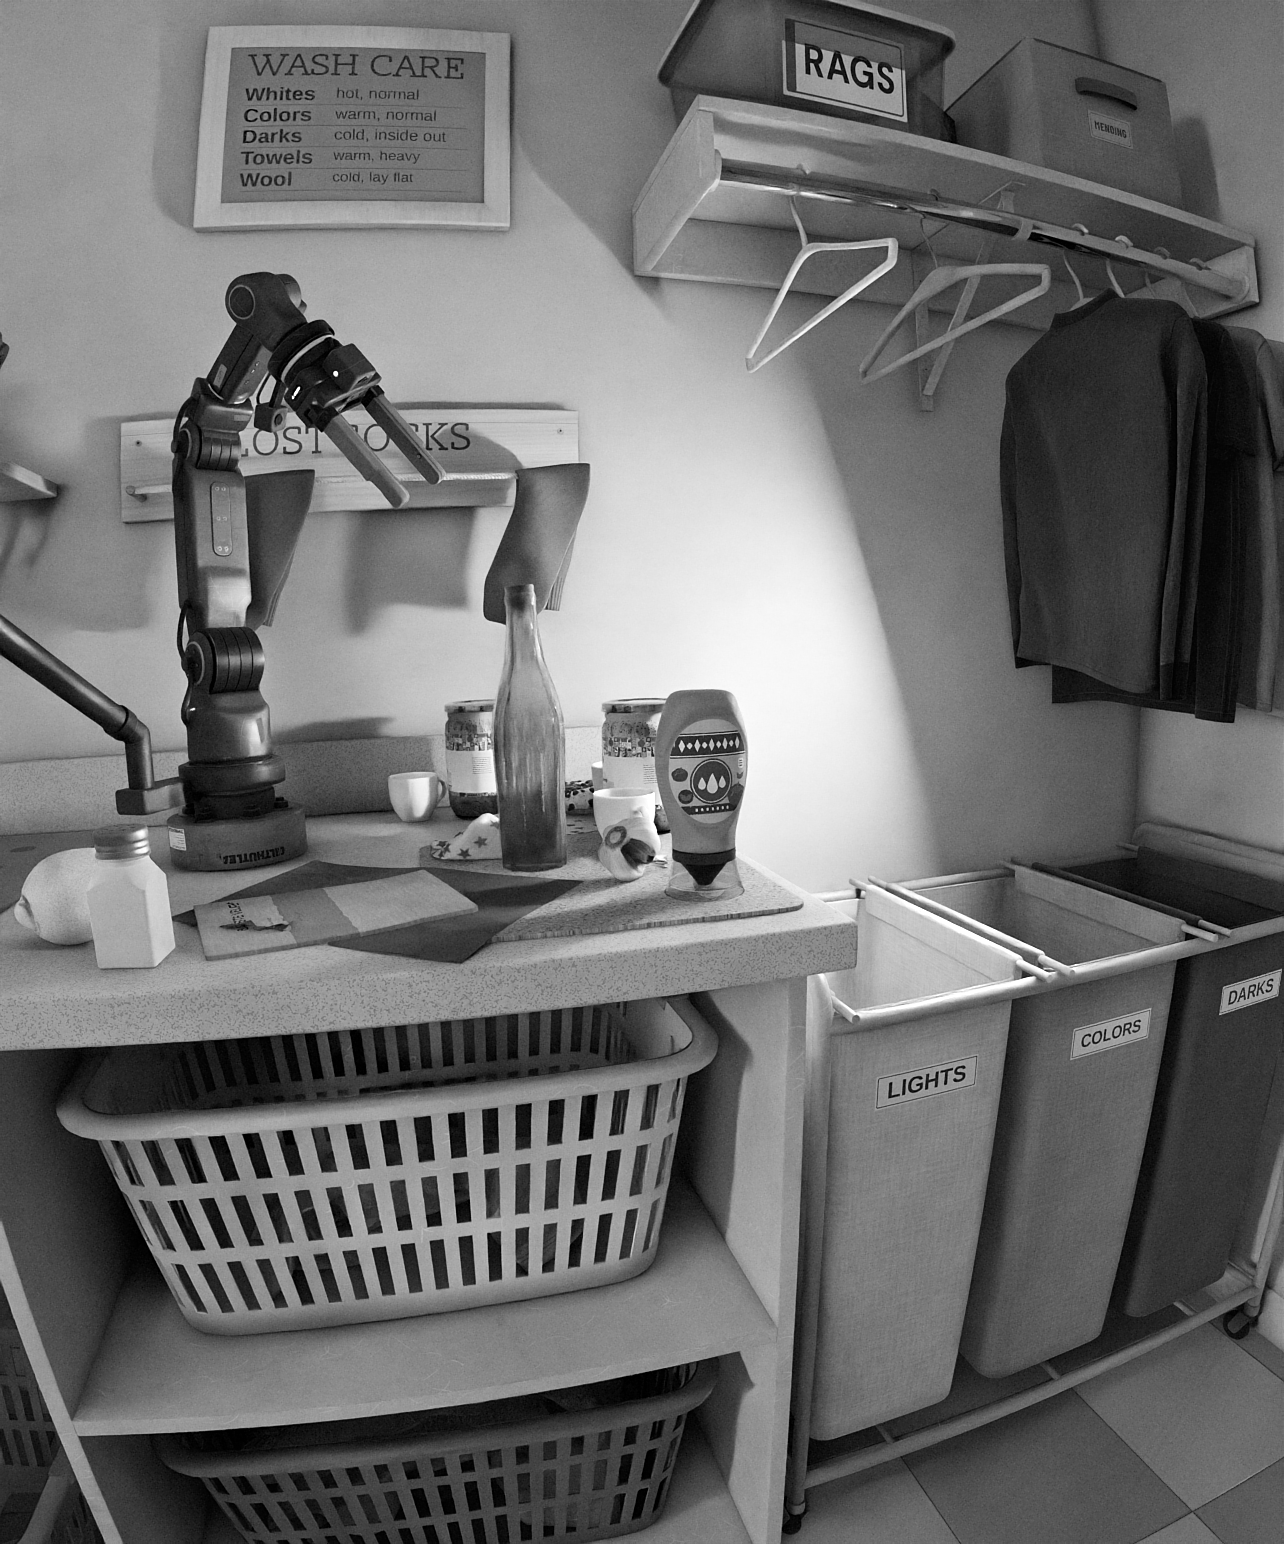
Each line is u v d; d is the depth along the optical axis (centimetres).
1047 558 120.2
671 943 63.1
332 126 103.0
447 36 104.0
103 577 104.9
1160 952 96.6
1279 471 103.6
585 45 110.9
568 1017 113.2
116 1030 53.2
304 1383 68.9
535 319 115.2
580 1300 81.9
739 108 88.9
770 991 75.7
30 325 97.5
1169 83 119.9
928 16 123.6
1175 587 95.3
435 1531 87.4
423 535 115.3
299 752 112.8
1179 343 91.0
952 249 124.7
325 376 74.1
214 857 85.1
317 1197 72.1
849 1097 90.0
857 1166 91.8
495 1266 86.8
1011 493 126.1
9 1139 61.5
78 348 99.8
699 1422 105.4
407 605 116.0
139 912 57.1
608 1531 86.3
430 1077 108.4
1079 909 120.1
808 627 131.2
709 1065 93.2
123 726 77.2
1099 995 98.3
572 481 111.2
